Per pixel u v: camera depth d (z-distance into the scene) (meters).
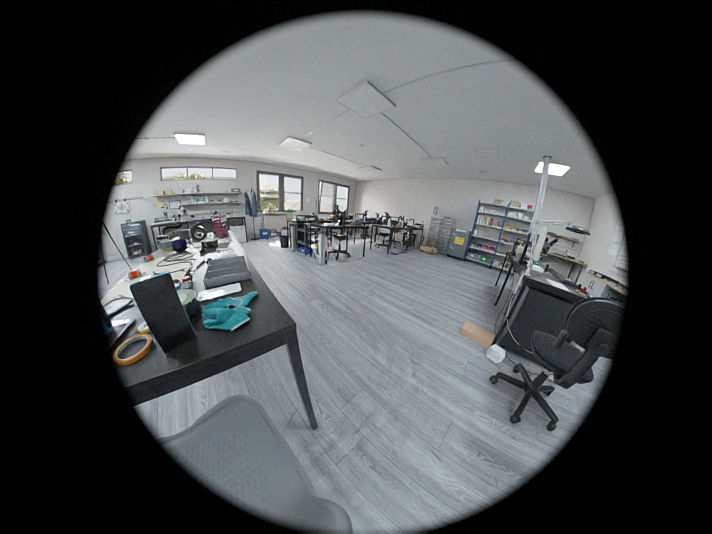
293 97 1.474
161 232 2.846
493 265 3.867
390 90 1.328
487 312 1.800
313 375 0.924
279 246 4.049
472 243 4.377
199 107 1.204
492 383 0.868
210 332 0.284
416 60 0.857
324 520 0.100
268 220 5.042
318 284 2.166
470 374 0.974
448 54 0.710
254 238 4.773
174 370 0.180
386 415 0.728
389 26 0.552
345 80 1.219
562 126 0.900
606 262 1.489
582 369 0.361
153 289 0.177
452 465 0.470
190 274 0.470
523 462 0.389
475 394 0.822
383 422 0.691
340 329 1.373
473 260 4.574
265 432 0.286
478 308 1.887
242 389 0.735
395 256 4.070
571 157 1.291
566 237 2.545
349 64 0.985
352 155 3.767
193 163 2.896
